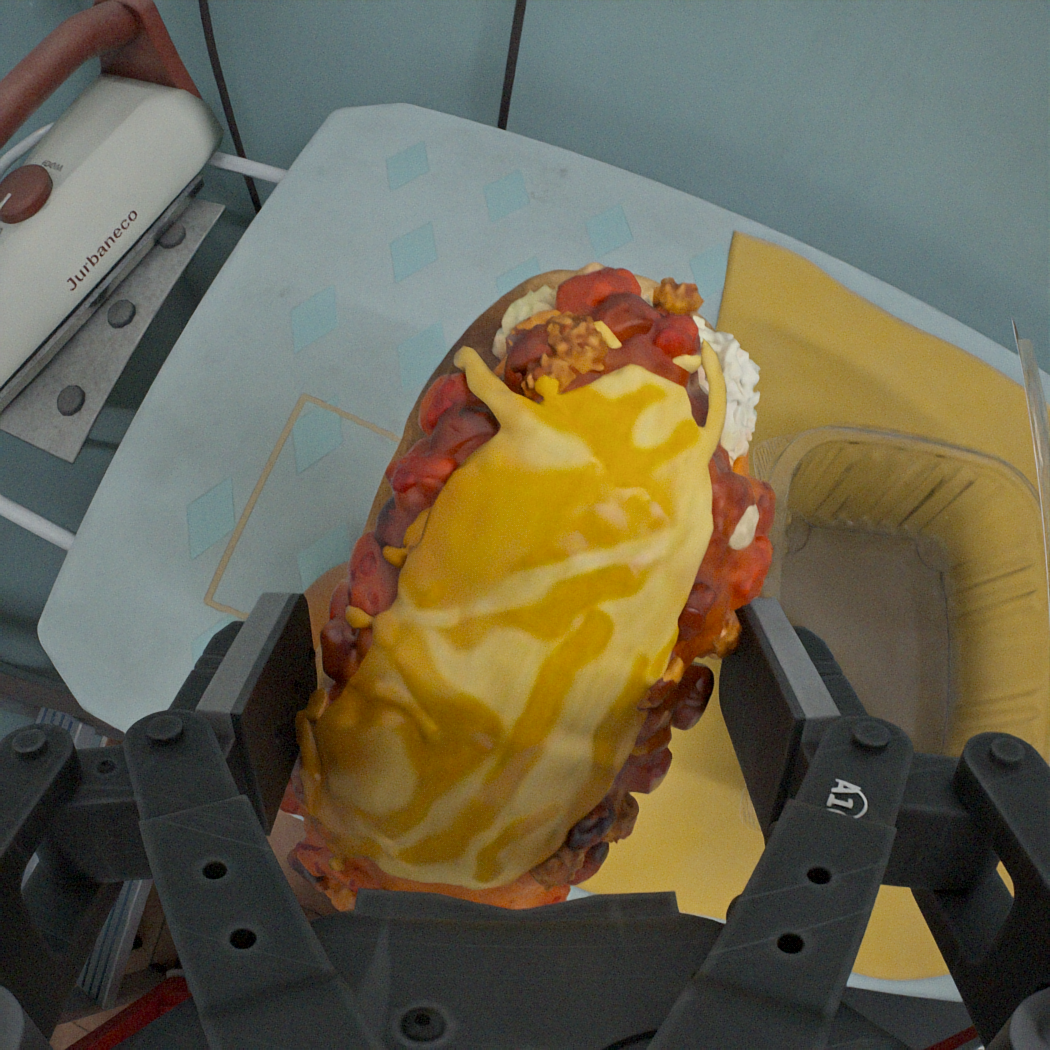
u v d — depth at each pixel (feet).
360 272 1.285
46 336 1.177
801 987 0.175
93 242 1.162
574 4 1.228
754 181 1.500
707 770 1.109
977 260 1.412
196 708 0.320
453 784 0.359
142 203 1.212
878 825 0.233
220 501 1.151
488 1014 0.191
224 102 1.524
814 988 0.174
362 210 1.322
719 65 1.253
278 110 1.750
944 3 0.918
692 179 1.566
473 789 0.359
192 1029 0.175
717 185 1.554
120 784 0.287
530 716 0.353
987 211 1.281
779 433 1.273
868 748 0.290
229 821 0.232
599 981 0.203
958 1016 2.664
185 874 0.208
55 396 1.214
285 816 3.675
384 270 1.290
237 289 1.256
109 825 0.280
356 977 0.201
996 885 0.289
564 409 0.346
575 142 1.584
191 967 0.176
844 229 1.517
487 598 0.348
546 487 0.342
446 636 0.355
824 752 0.295
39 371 1.224
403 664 0.358
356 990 0.196
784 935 0.195
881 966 1.028
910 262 1.515
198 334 1.226
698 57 1.253
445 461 0.364
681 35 1.218
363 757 0.366
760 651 0.378
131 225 1.214
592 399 0.344
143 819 0.249
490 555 0.345
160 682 1.067
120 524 1.125
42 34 1.406
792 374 1.309
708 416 0.349
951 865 0.285
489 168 1.374
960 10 0.914
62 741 0.283
